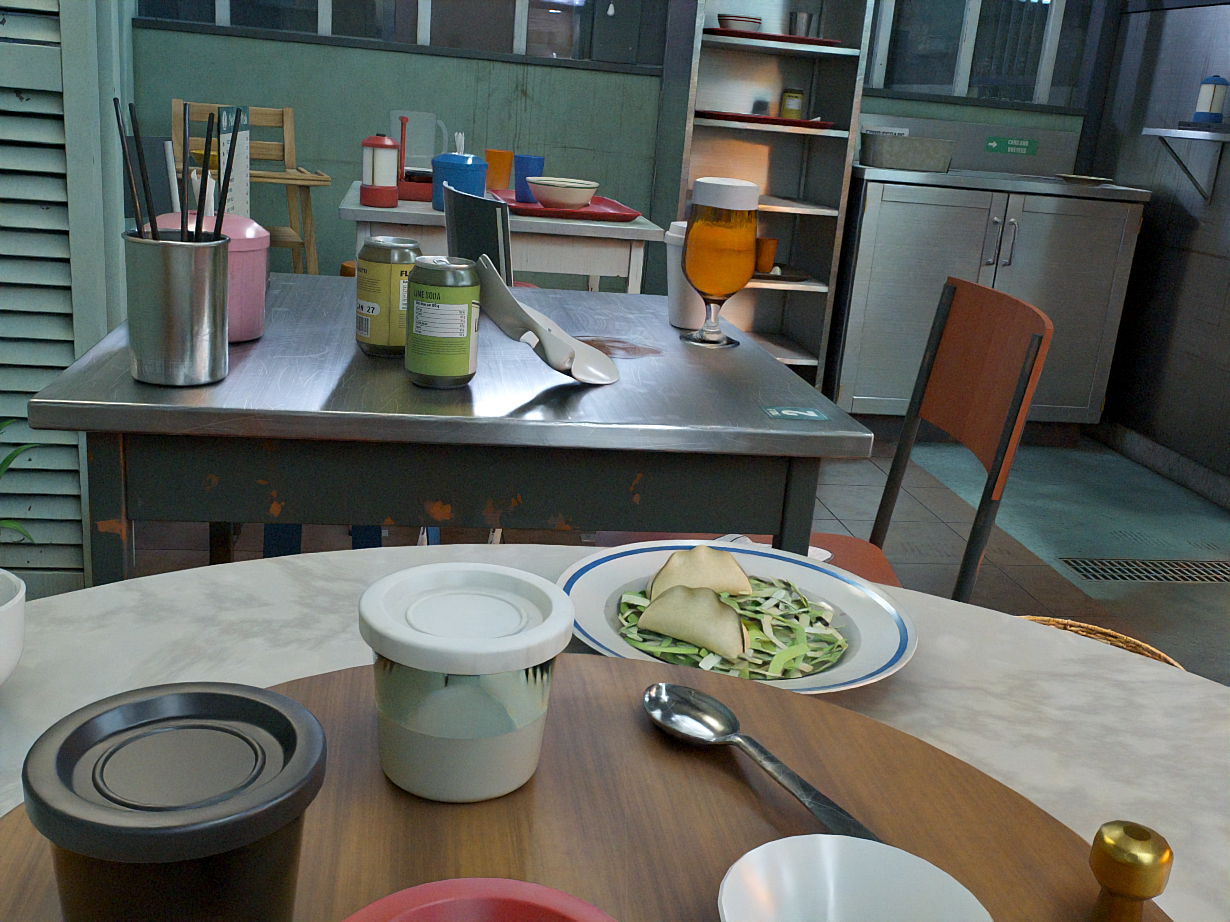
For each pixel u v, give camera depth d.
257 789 0.285
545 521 1.105
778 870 0.345
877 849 0.351
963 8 5.200
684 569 0.644
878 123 4.143
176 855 0.269
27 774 0.282
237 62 3.765
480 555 0.725
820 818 0.386
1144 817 0.508
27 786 0.278
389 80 3.855
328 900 0.341
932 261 3.796
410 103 3.886
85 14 1.960
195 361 1.034
